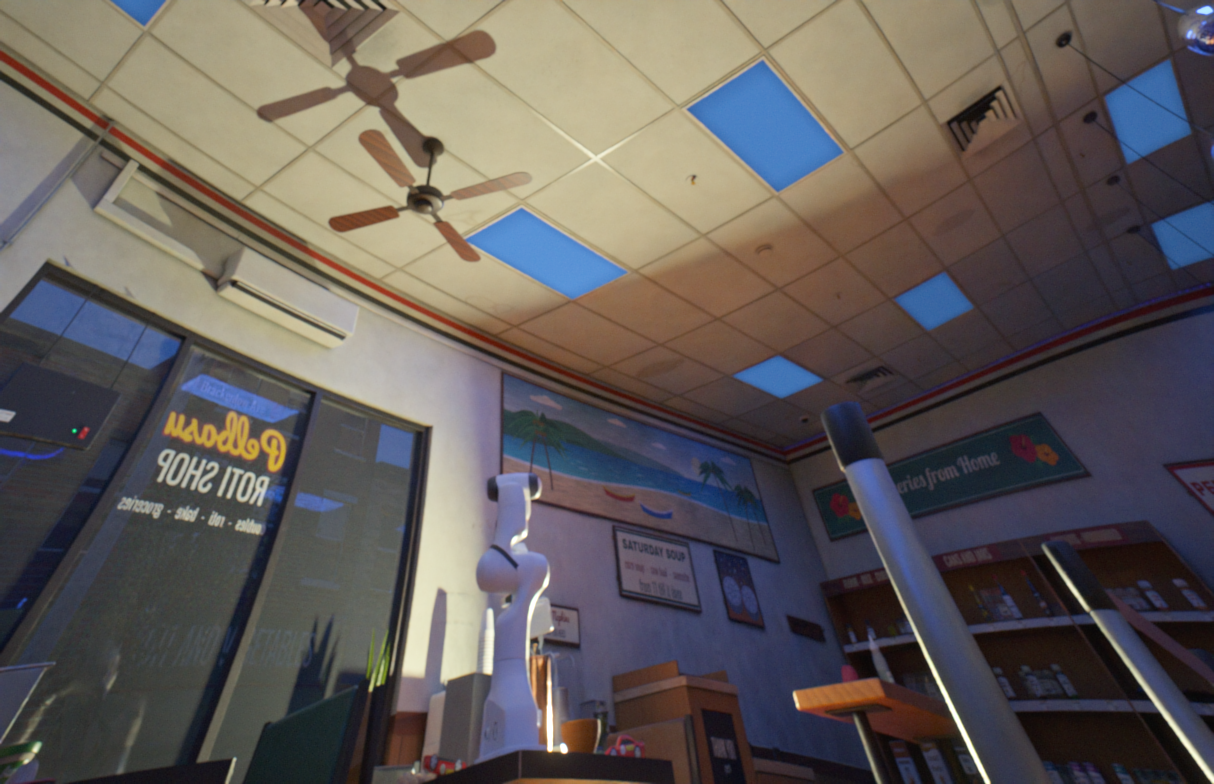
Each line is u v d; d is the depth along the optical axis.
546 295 4.511
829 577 5.705
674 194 3.985
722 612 4.314
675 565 4.251
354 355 3.671
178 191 3.527
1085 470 5.121
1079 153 4.187
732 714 3.240
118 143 3.392
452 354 4.323
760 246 4.361
